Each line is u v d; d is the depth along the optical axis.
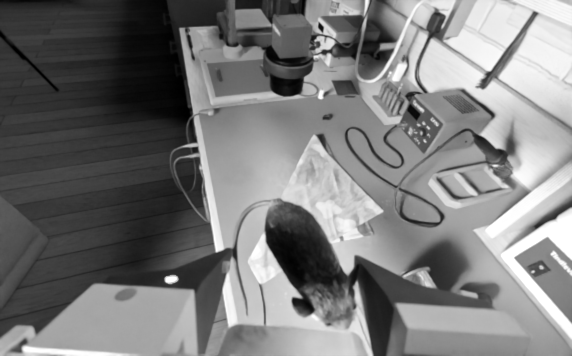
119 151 1.673
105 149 1.676
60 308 1.097
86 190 1.472
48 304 1.103
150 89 2.117
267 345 0.064
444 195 0.537
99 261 1.229
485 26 0.657
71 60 2.312
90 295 0.095
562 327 0.397
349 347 0.065
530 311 0.419
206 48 0.906
